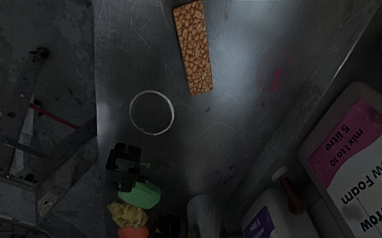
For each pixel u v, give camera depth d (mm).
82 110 1249
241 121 334
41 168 616
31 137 967
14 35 880
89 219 2208
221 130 340
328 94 262
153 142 332
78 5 871
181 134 331
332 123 263
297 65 279
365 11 201
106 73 241
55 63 1022
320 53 271
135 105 279
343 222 218
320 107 276
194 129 328
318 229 379
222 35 235
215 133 343
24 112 690
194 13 201
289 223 334
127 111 284
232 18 224
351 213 207
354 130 226
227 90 289
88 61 1055
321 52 270
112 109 277
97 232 2469
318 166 274
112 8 197
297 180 416
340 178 233
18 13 825
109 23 205
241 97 301
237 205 454
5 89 1048
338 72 239
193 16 203
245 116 328
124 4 196
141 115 292
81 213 2095
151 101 280
